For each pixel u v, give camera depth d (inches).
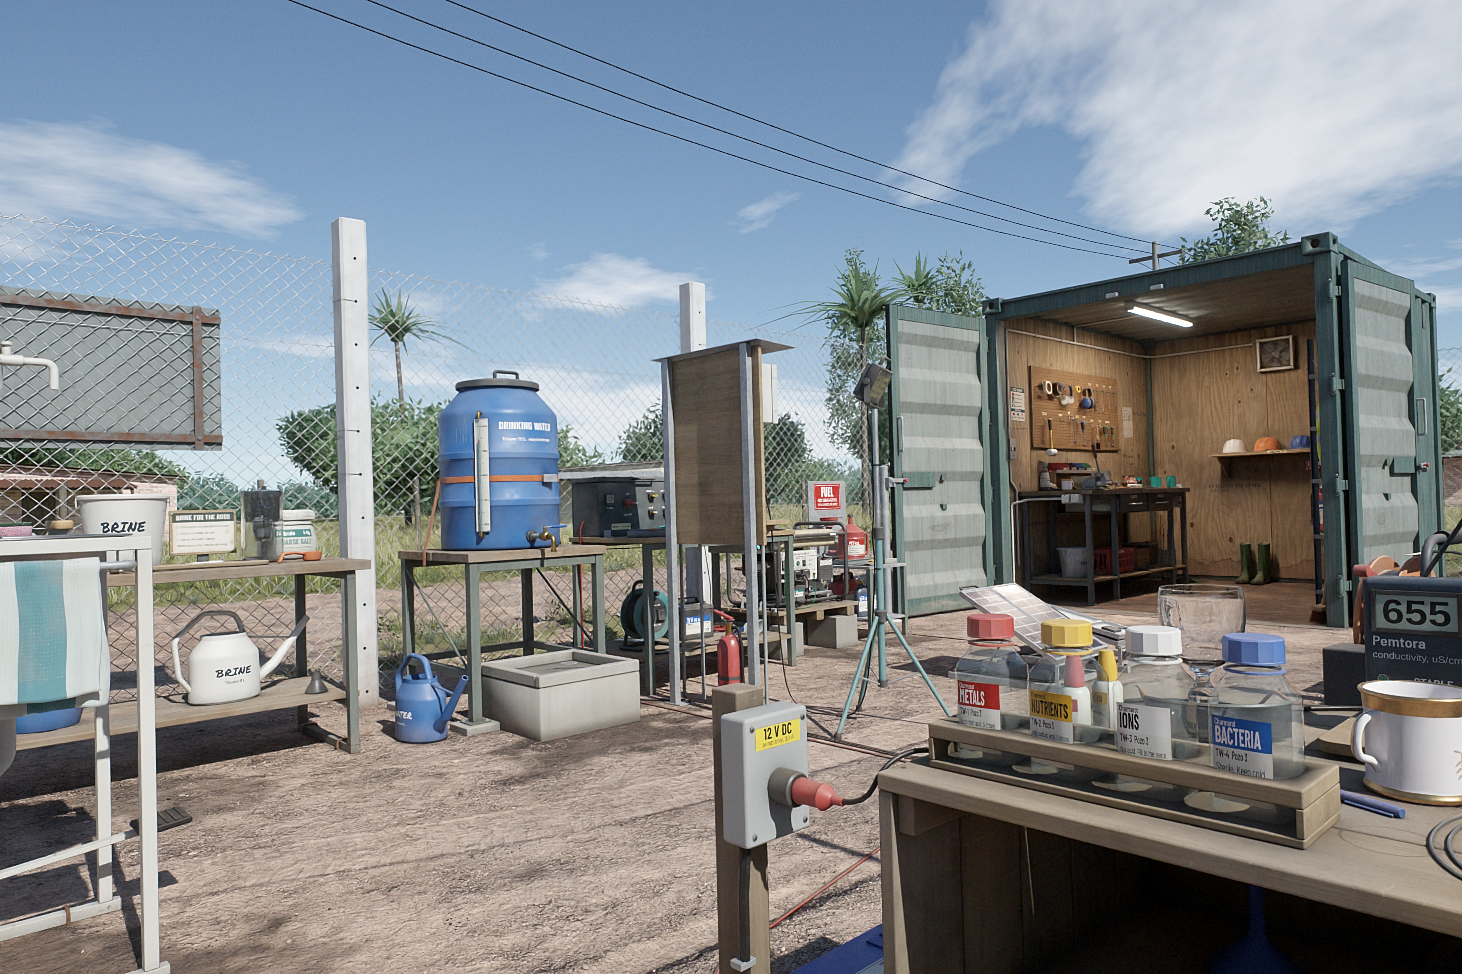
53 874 91.51
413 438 1402.89
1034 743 34.16
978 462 288.14
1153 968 43.71
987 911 40.96
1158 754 31.57
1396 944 43.87
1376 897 24.95
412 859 92.82
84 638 64.77
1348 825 29.81
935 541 275.12
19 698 61.97
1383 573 66.42
